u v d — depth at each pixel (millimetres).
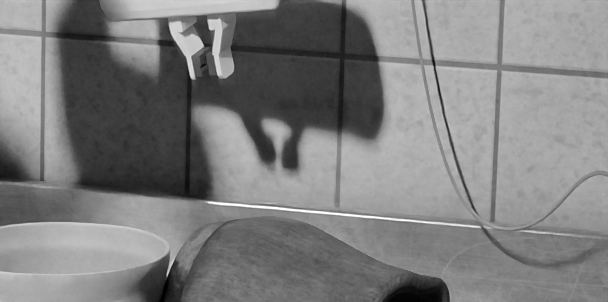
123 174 1392
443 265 1321
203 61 1214
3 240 1076
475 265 1316
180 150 1380
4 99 1404
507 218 1335
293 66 1353
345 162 1355
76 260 1096
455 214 1342
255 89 1362
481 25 1321
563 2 1306
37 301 943
